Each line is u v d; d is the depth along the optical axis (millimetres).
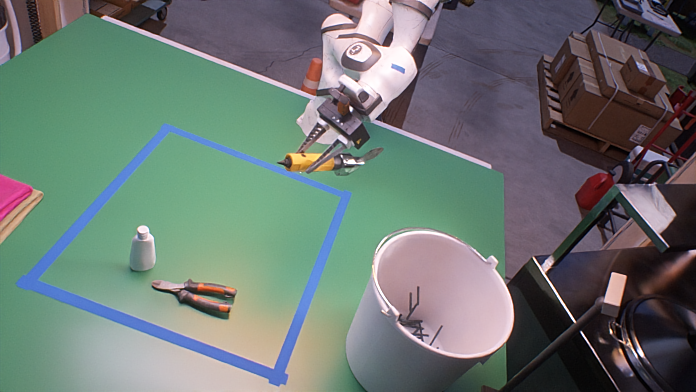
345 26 1484
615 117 3782
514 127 3882
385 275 1185
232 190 1437
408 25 1255
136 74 1675
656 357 1259
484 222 1669
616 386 1217
